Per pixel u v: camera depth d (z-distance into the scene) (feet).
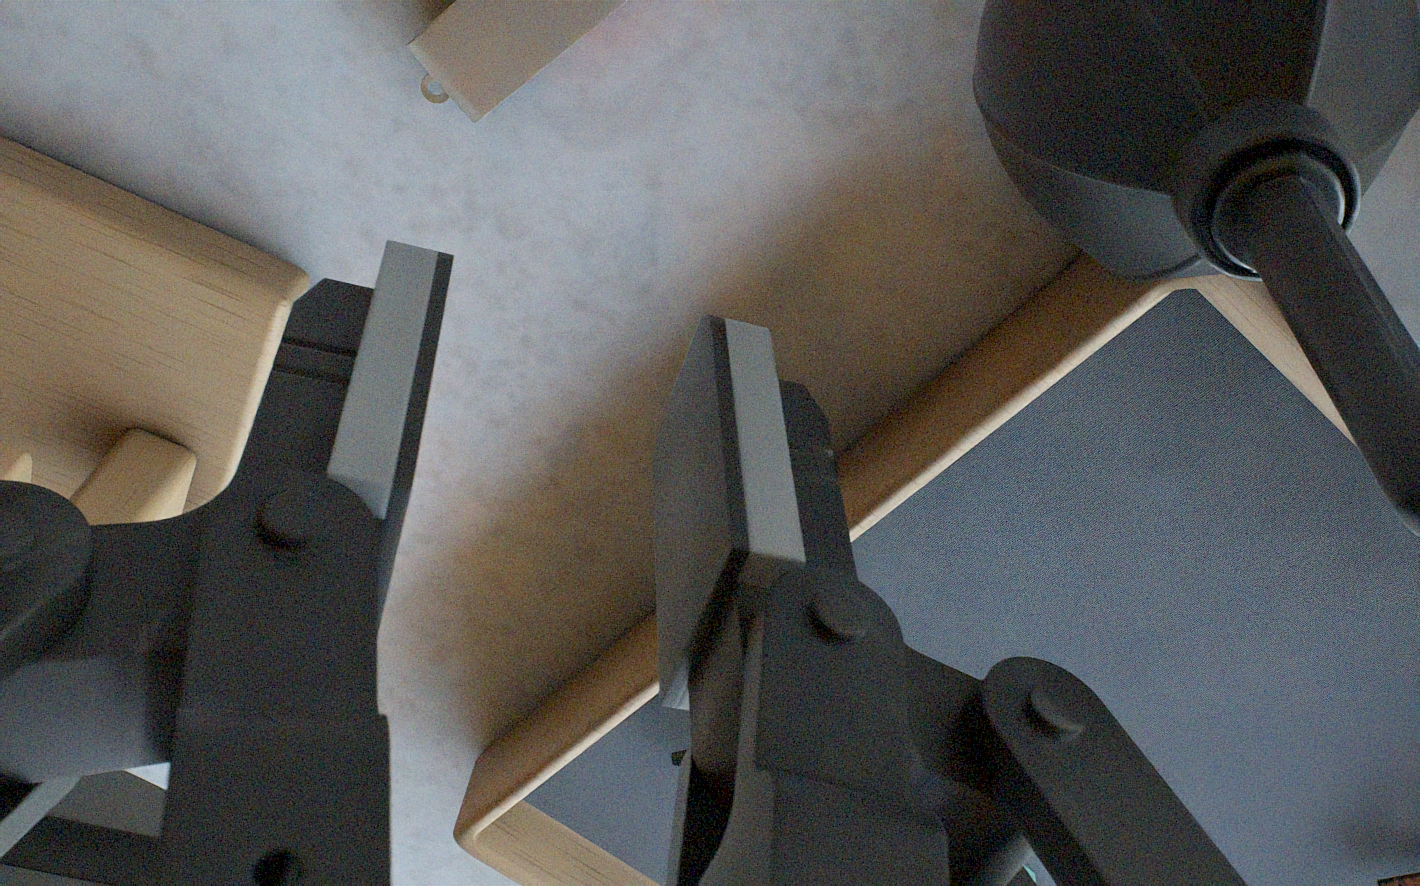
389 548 0.345
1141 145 0.488
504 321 0.896
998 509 0.918
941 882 0.267
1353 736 1.010
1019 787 0.323
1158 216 0.498
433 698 1.115
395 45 0.793
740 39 0.772
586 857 1.154
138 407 0.892
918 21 0.757
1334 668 0.973
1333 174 0.439
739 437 0.391
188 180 0.857
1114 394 0.857
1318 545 0.911
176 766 0.232
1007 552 0.939
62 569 0.275
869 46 0.767
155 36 0.803
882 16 0.757
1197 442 0.872
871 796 0.284
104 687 0.289
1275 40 0.466
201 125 0.834
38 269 0.837
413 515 1.002
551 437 0.948
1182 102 0.472
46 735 0.293
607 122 0.808
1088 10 0.508
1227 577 0.934
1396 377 0.338
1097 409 0.864
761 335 0.438
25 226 0.819
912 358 0.884
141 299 0.842
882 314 0.867
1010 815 0.327
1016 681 0.344
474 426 0.949
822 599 0.337
